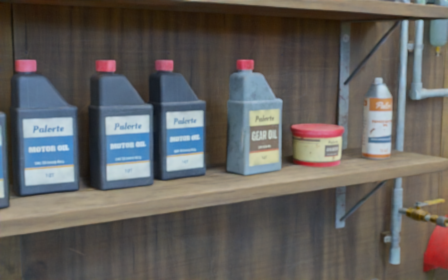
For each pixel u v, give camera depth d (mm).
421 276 1969
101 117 1134
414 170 1495
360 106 1728
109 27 1288
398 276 1905
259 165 1336
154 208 1105
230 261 1534
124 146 1163
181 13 1380
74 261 1302
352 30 1679
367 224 1799
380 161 1522
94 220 1042
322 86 1640
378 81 1536
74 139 1134
